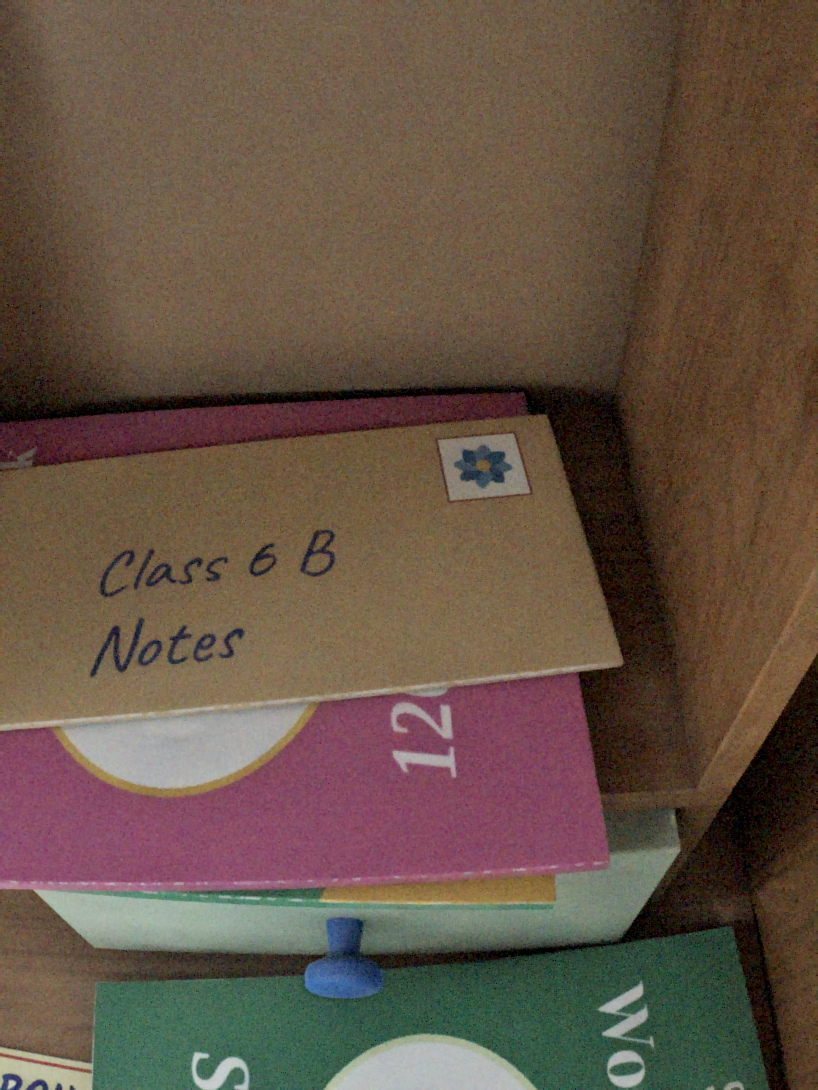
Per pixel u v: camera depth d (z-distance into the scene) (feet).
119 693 0.860
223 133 0.874
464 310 1.053
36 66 0.803
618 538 1.032
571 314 1.058
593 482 1.086
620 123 0.870
